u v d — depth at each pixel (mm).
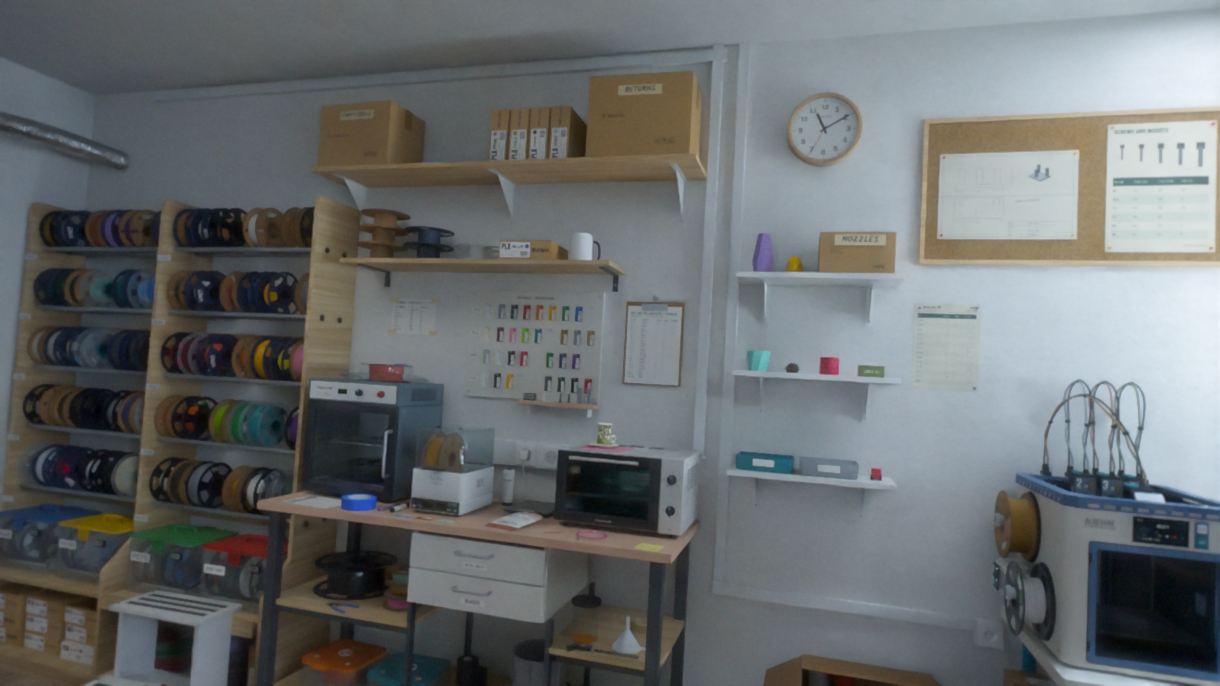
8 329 3228
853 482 2248
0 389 3206
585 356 2727
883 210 2463
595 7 2432
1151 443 2197
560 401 2700
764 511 2514
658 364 2643
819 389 2487
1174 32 2248
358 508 2394
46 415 3242
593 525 2383
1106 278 2259
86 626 2939
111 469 3094
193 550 2944
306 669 2677
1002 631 2243
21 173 3253
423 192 2992
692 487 2397
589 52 2775
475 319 2871
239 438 2926
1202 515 1703
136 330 3173
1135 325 2228
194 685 2387
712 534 2561
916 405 2395
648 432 2652
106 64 3166
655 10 2429
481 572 2227
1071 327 2278
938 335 2388
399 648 2890
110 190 3498
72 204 3480
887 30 2474
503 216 2878
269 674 2467
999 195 2354
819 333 2499
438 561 2271
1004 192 2350
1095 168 2280
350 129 2811
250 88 3256
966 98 2410
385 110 2763
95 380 3449
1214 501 1830
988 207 2361
